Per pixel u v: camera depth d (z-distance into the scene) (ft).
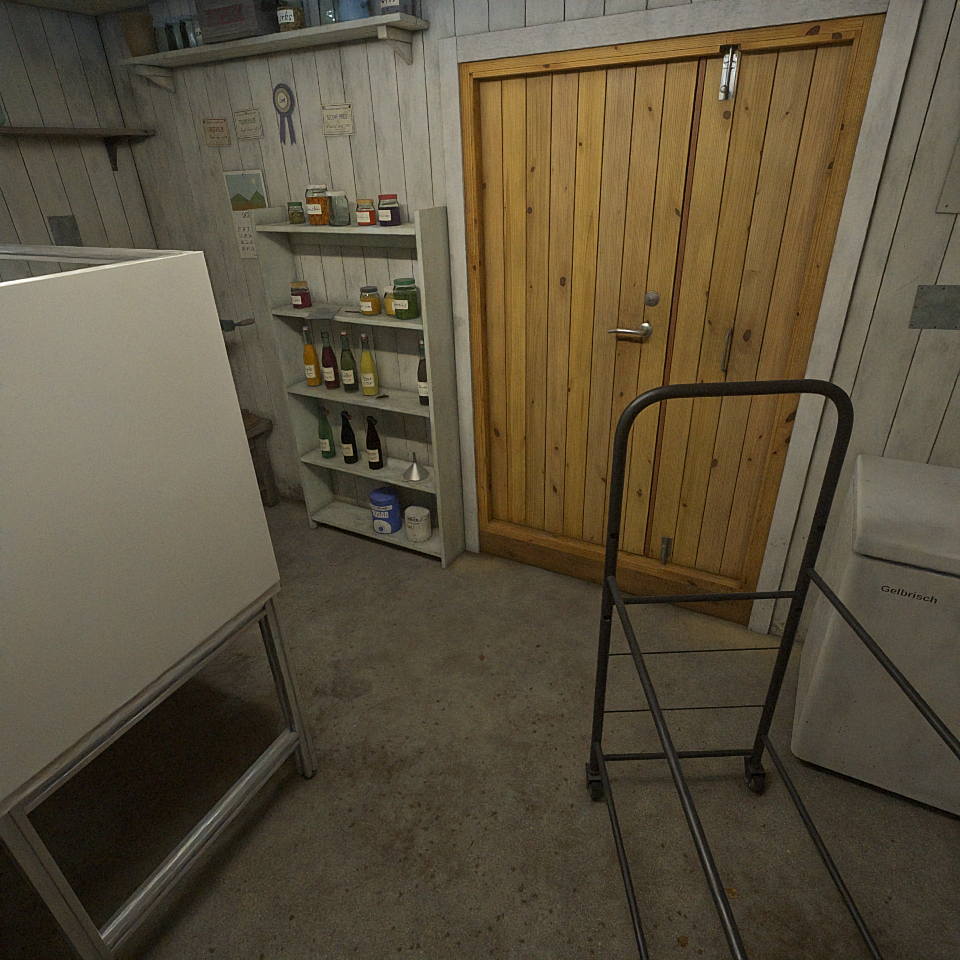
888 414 6.145
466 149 7.034
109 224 9.517
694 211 6.340
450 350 8.182
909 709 5.313
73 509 3.482
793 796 5.150
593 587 8.838
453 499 9.110
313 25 7.273
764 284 6.323
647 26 5.677
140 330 3.643
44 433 3.267
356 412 9.702
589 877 5.300
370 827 5.767
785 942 4.816
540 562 9.228
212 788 6.188
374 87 7.242
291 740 5.803
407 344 8.642
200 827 5.064
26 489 3.238
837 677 5.511
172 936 5.006
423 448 9.349
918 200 5.324
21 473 3.202
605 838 5.596
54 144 8.650
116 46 8.832
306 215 8.515
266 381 10.407
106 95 9.114
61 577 3.492
